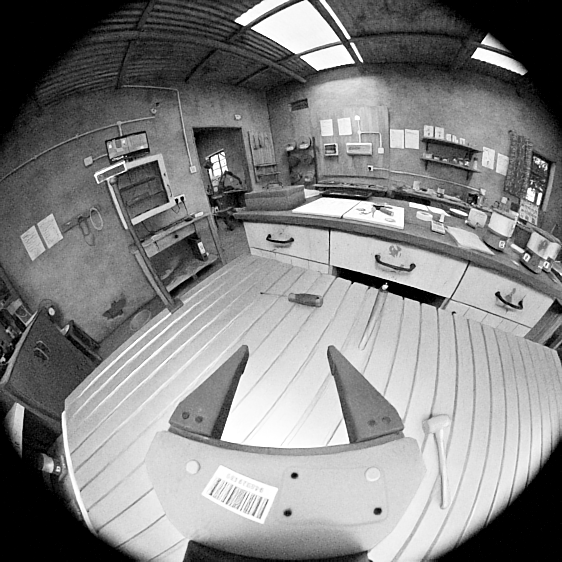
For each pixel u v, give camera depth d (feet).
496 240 0.841
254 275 2.046
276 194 2.157
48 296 2.036
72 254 2.763
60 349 1.609
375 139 5.809
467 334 0.889
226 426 0.746
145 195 3.982
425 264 1.372
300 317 1.429
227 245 9.335
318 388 0.917
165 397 0.873
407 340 1.050
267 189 2.463
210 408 0.206
